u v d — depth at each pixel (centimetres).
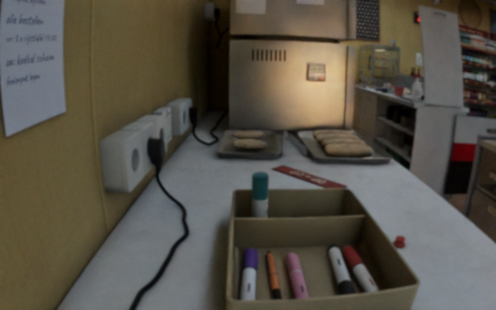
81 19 37.5
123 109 56.4
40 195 30.5
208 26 165.9
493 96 459.5
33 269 27.5
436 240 46.8
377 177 77.4
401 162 320.0
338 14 109.5
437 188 275.0
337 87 116.6
